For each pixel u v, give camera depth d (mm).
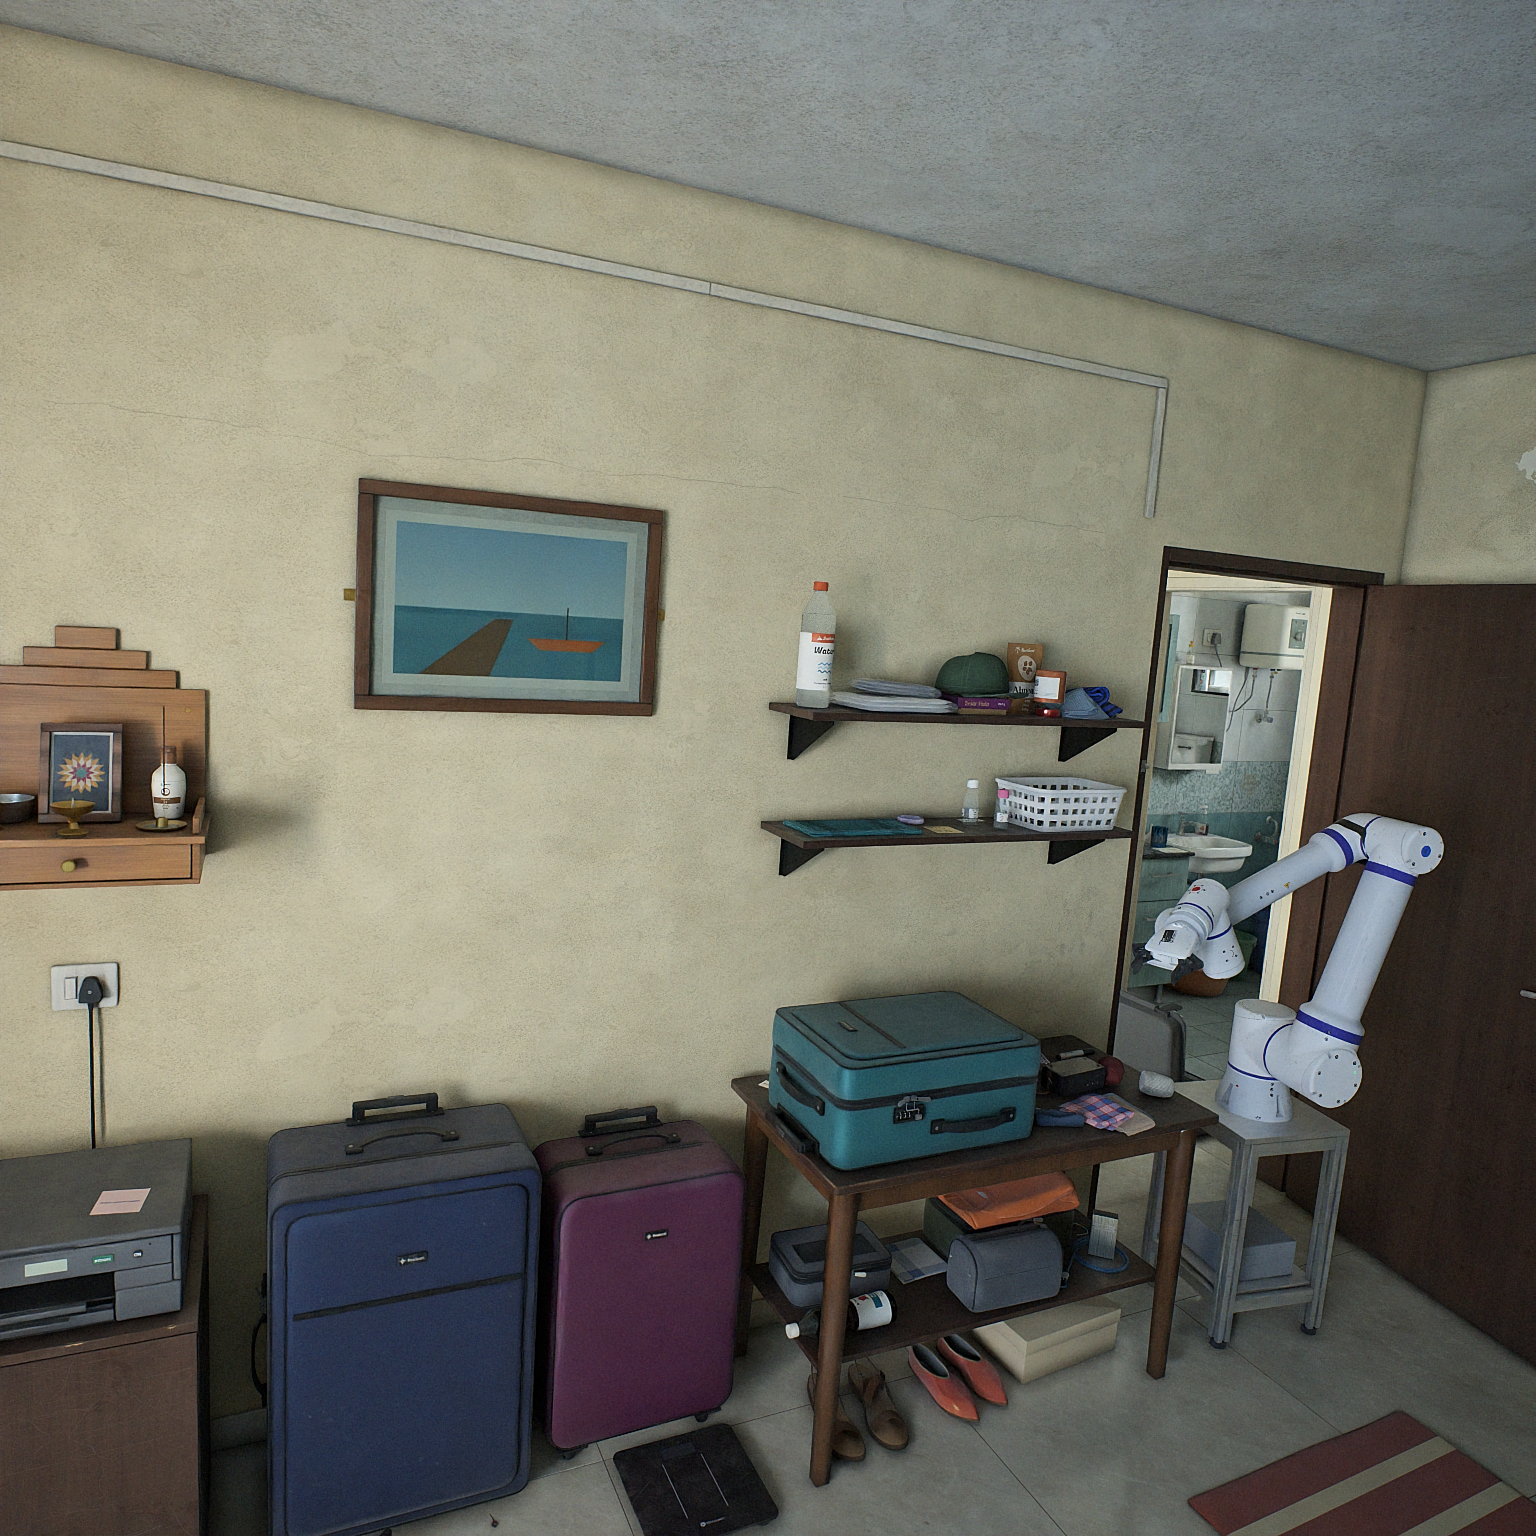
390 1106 2253
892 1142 2257
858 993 2803
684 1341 2359
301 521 2098
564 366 2265
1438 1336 2946
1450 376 3308
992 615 2809
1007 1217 2675
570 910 2442
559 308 2243
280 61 1875
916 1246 2769
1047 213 2333
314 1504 2015
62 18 1767
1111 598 2966
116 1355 1734
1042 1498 2304
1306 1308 2931
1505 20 1507
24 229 1848
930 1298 2563
